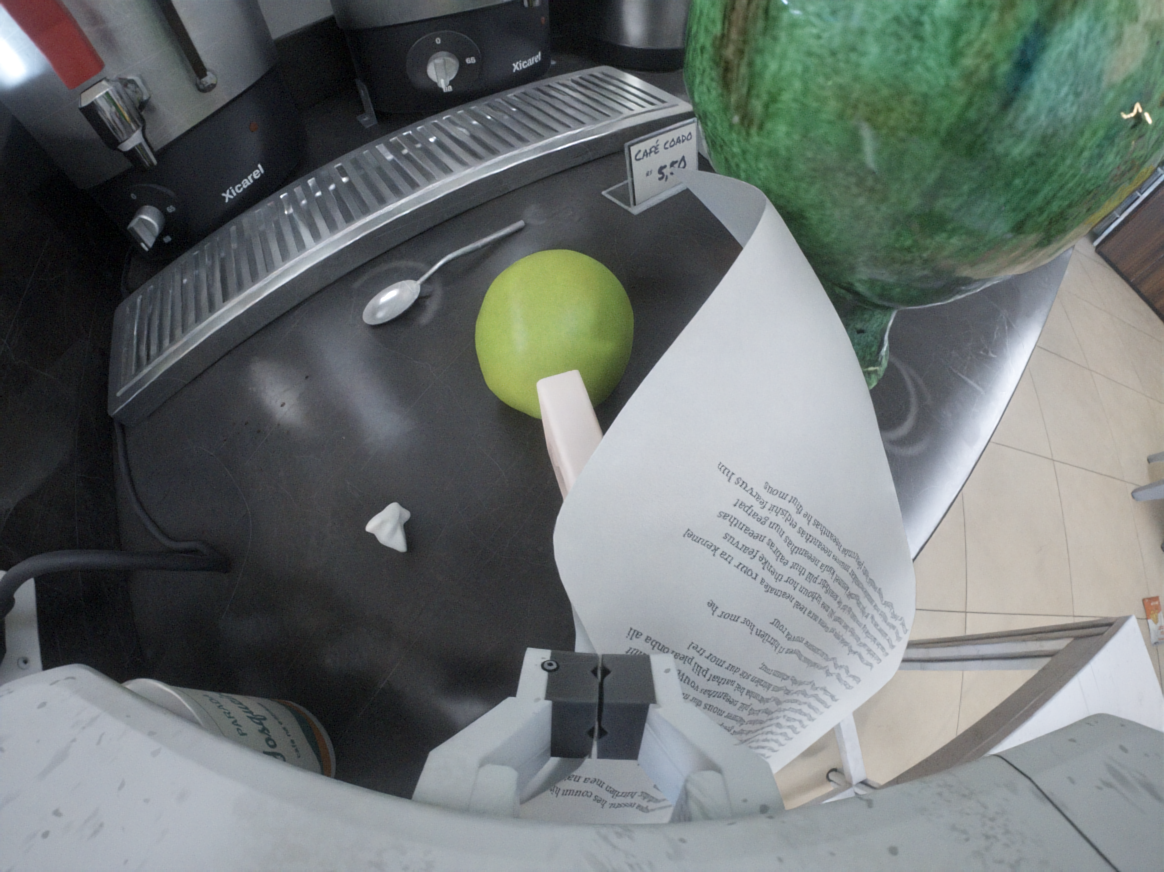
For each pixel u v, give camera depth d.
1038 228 0.087
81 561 0.080
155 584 0.172
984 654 0.381
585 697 0.071
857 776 0.666
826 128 0.090
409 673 0.163
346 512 0.194
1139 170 0.061
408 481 0.201
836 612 0.127
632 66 0.397
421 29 0.262
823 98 0.083
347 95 0.411
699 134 0.302
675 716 0.066
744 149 0.115
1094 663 0.199
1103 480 1.055
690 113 0.314
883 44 0.064
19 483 0.120
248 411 0.219
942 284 0.130
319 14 0.328
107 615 0.143
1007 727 0.201
